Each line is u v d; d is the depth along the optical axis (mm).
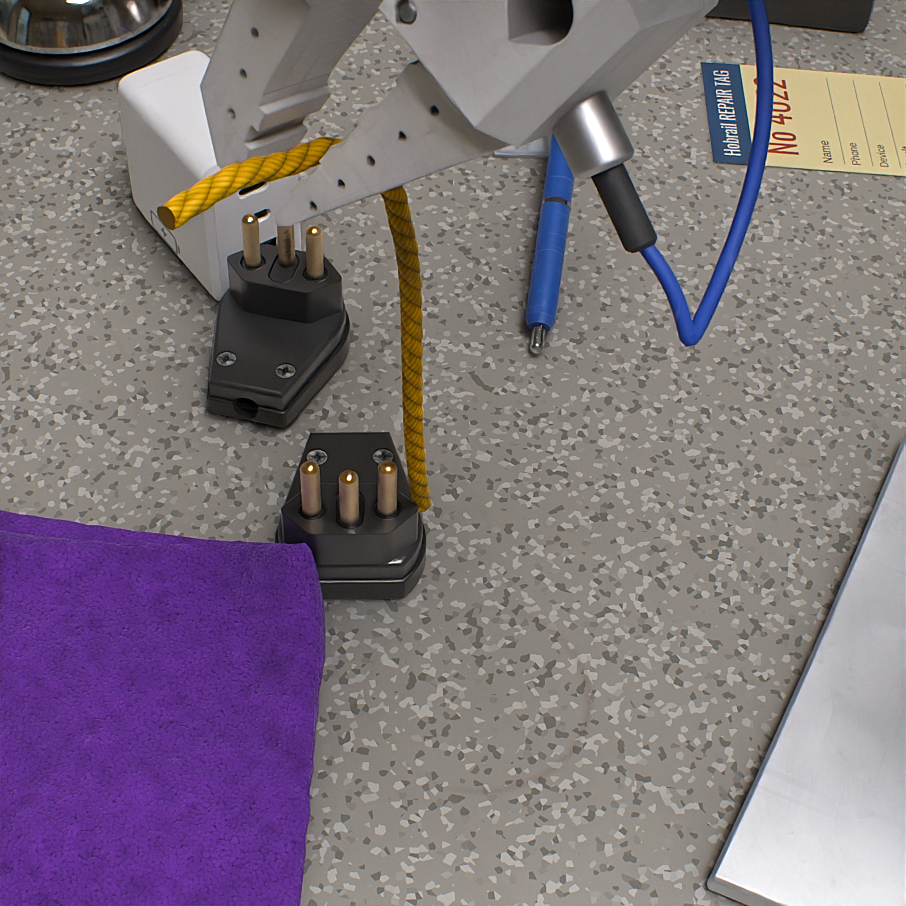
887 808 412
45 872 395
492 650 451
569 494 487
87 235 553
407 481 466
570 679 445
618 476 492
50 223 556
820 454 501
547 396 512
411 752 429
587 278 547
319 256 490
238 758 417
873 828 408
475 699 440
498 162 584
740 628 458
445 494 486
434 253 552
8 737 418
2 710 423
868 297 547
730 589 467
